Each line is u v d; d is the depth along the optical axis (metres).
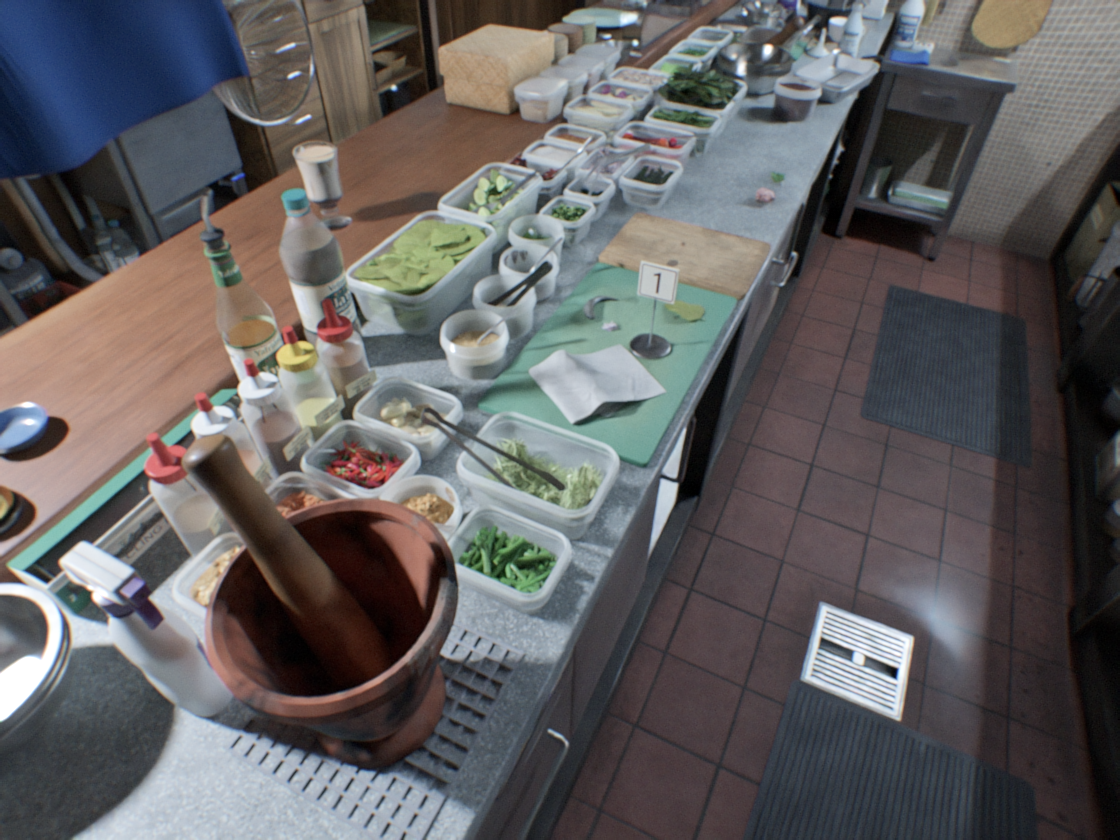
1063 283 2.797
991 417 2.307
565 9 3.375
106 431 0.898
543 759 1.151
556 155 1.542
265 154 3.063
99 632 0.750
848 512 2.014
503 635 0.756
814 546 1.926
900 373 2.464
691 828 1.412
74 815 0.621
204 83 0.433
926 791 1.459
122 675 0.715
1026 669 1.663
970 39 2.685
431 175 1.451
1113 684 1.558
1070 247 2.896
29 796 0.634
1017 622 1.757
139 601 0.528
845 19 2.397
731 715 1.584
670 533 1.853
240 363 0.907
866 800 1.445
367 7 3.760
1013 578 1.853
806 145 1.724
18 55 0.337
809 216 2.595
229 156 2.885
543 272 1.112
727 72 1.944
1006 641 1.718
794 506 2.027
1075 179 2.828
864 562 1.890
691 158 1.658
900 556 1.905
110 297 1.120
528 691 0.712
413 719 0.660
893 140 3.061
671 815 1.431
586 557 0.830
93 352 1.017
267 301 1.113
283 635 0.614
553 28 1.894
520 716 0.693
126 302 1.110
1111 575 1.625
